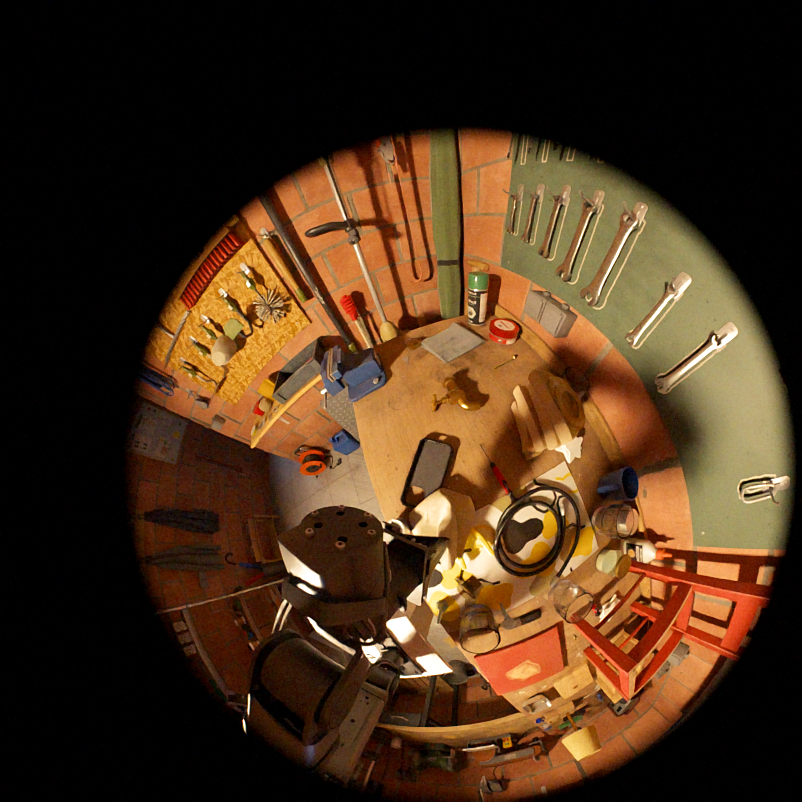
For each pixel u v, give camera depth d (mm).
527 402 299
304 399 738
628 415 258
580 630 210
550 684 202
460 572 318
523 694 199
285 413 702
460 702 536
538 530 331
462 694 635
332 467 1319
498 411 393
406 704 511
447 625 288
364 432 393
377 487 363
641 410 215
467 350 434
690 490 117
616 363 224
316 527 80
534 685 210
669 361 94
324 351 534
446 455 368
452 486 360
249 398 403
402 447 381
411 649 249
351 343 608
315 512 86
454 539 283
